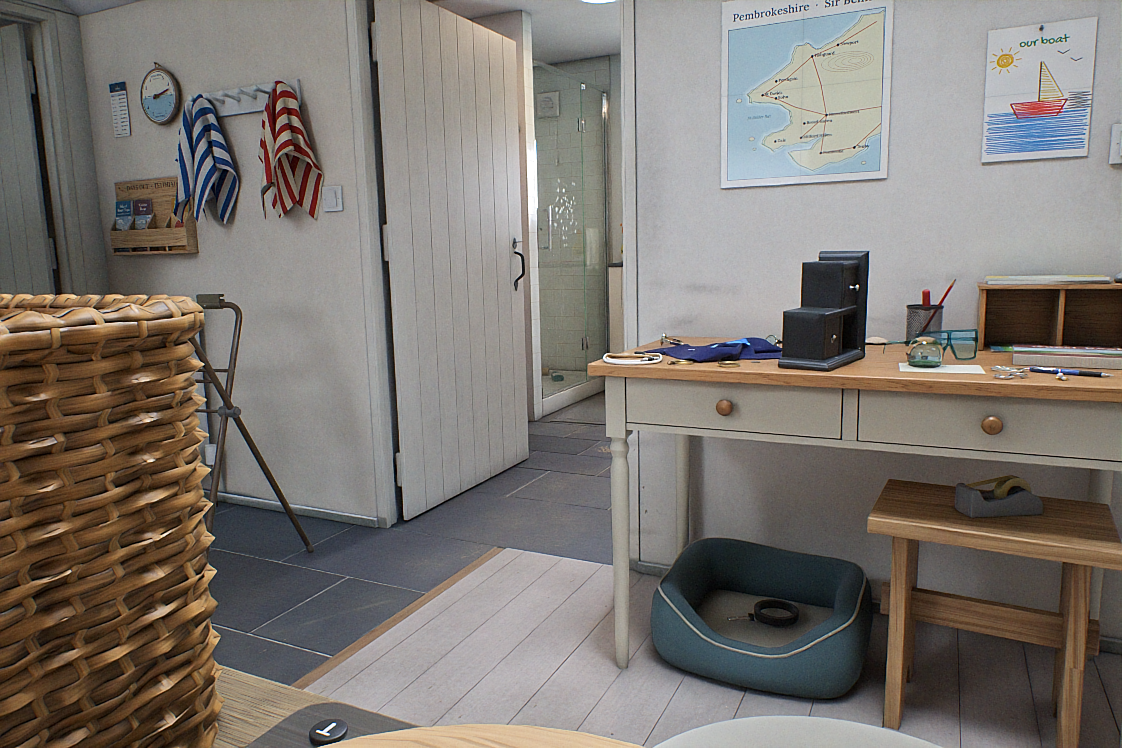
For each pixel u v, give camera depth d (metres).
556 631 2.048
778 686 1.709
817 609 1.994
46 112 3.159
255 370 3.037
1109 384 1.330
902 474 2.031
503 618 2.128
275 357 2.979
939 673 1.801
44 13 3.073
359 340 2.781
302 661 1.930
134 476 0.342
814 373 1.524
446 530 2.818
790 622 1.886
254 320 3.000
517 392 3.618
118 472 0.331
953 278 1.912
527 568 2.460
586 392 5.247
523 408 3.678
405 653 1.955
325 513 2.962
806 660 1.680
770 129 2.048
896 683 1.588
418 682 1.821
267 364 3.003
